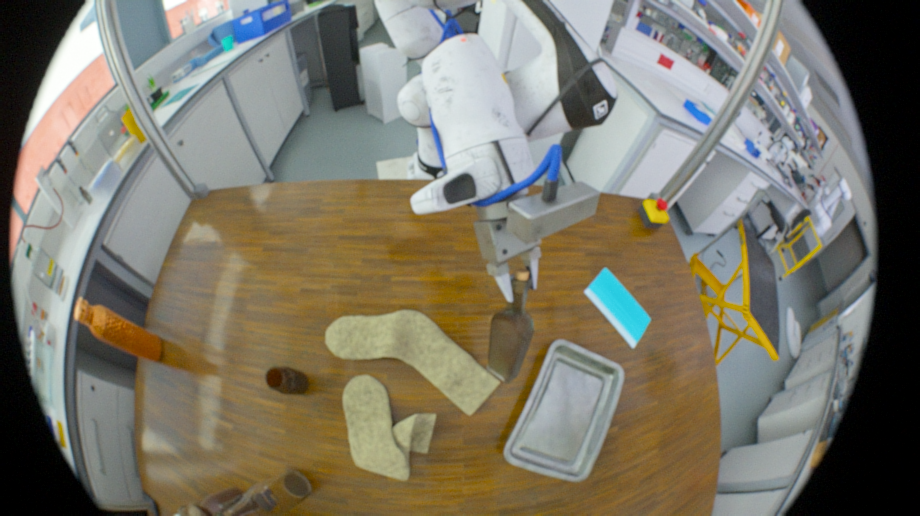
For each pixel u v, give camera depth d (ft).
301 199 1.986
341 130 6.191
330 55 5.186
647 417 1.217
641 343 1.510
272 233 1.800
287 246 1.752
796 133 2.244
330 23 4.459
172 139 2.077
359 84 6.268
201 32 2.977
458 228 1.923
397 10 1.202
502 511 0.956
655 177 3.445
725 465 1.629
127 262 1.496
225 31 3.264
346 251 1.766
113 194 1.182
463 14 10.428
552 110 0.784
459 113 0.744
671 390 1.301
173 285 1.462
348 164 5.503
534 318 1.600
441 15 8.828
